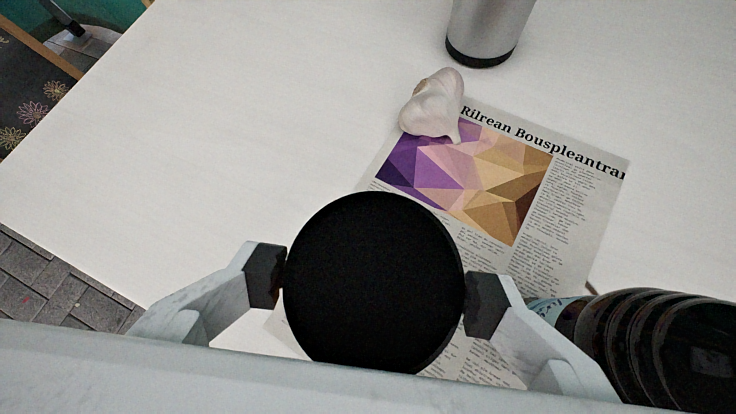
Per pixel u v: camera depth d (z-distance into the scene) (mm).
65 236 287
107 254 277
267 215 277
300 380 56
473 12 265
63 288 1074
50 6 1424
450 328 98
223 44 365
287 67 342
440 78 251
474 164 277
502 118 292
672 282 228
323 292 92
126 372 54
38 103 1073
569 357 75
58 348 57
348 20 361
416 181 276
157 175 304
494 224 255
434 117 248
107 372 54
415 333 95
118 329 1007
